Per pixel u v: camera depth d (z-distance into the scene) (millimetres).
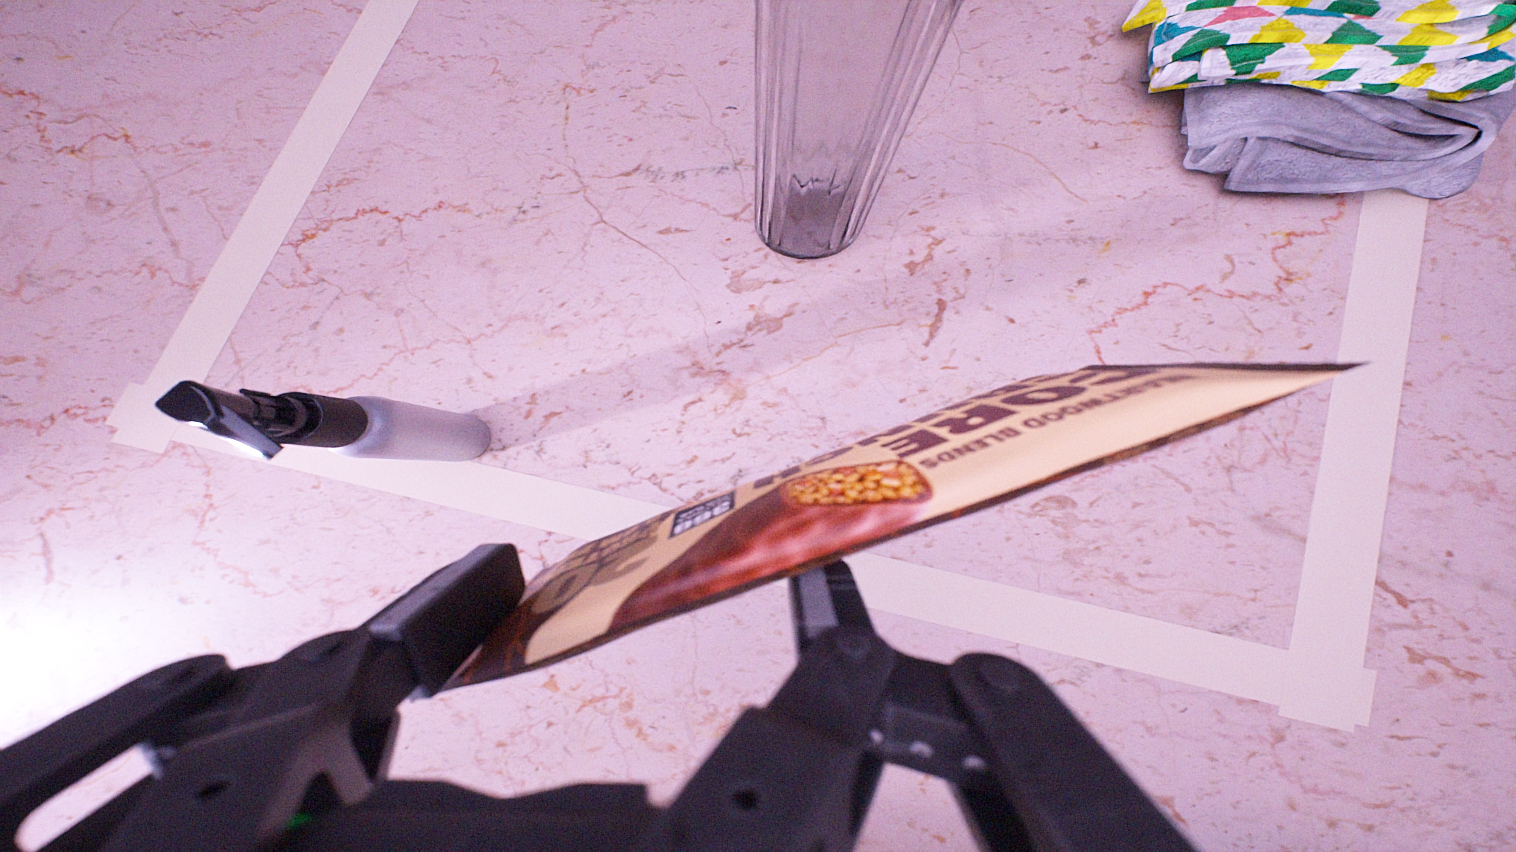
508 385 270
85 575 261
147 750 66
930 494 83
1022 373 261
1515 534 237
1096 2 300
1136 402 82
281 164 302
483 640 102
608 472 260
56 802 241
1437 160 246
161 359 281
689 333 272
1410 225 267
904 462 95
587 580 108
